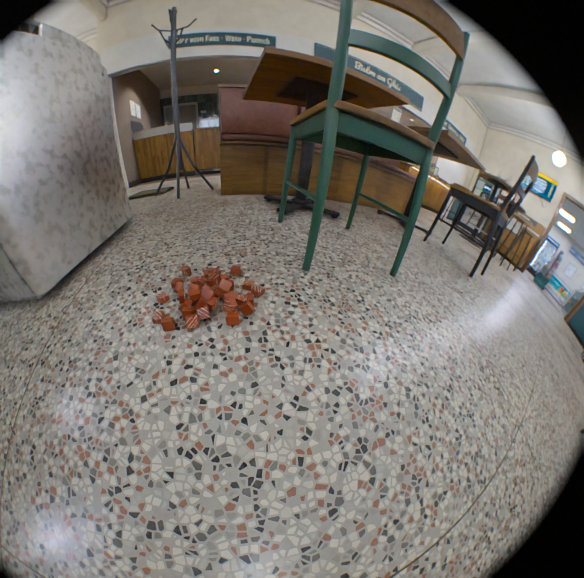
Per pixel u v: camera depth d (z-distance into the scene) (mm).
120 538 89
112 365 283
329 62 274
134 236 710
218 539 115
